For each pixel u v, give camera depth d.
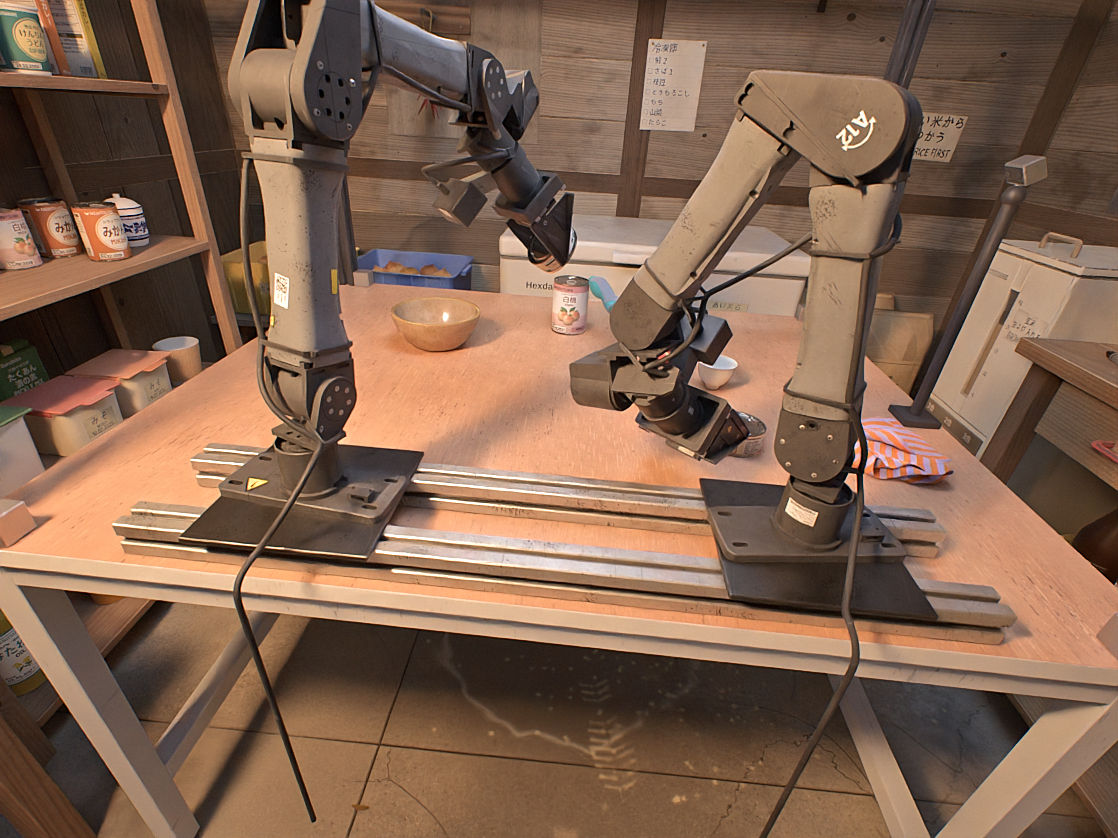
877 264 0.428
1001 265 1.328
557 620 0.533
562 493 0.620
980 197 1.933
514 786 1.059
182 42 1.733
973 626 0.514
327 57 0.419
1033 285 1.229
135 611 1.245
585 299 1.150
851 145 0.383
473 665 1.284
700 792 1.068
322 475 0.556
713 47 1.768
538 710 1.196
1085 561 0.628
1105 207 1.616
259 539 0.521
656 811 1.034
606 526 0.635
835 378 0.463
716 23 1.736
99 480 0.658
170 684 1.202
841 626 0.520
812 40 1.741
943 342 0.843
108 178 1.504
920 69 1.759
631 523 0.629
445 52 0.551
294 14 0.455
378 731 1.137
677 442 0.658
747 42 1.756
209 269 1.413
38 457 1.066
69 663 0.669
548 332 1.186
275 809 1.002
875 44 1.735
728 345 1.177
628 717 1.193
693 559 0.538
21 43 0.952
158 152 1.672
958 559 0.619
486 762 1.095
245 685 1.209
